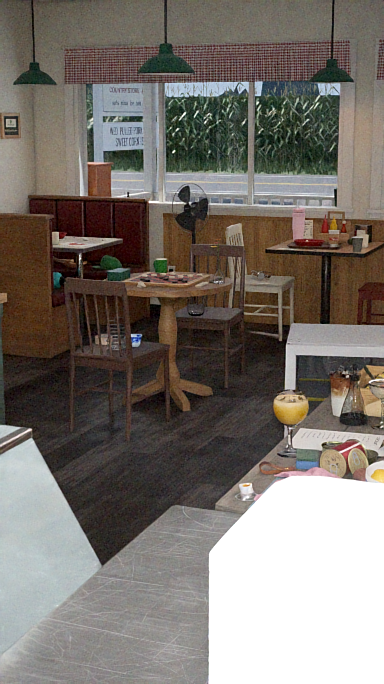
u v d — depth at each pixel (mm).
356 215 8617
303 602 490
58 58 9331
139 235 9180
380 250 8588
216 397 6698
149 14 8940
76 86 9314
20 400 6638
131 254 9245
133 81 9026
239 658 509
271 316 9049
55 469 5339
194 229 8865
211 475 5244
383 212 8490
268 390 6867
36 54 9403
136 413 6341
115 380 7135
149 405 6516
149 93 11787
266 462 3025
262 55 8562
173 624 678
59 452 5609
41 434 5927
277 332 8708
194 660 633
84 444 5744
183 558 778
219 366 7528
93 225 9327
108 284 5651
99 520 4664
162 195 9270
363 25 8305
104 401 6610
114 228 9285
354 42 8340
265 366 7525
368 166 8503
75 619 685
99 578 745
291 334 4379
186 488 5062
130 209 9164
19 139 9335
